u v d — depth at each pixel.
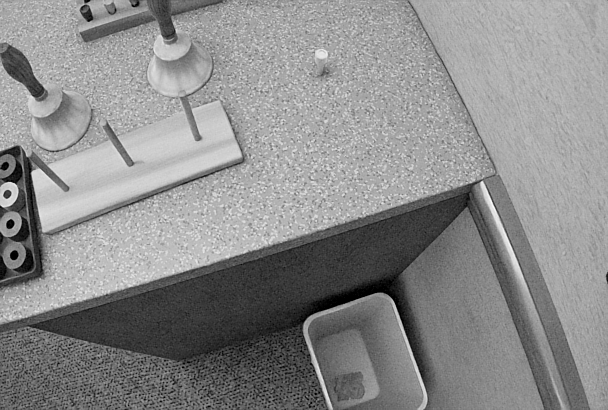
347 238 0.615
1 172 0.531
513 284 0.538
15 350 1.344
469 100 0.587
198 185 0.555
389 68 0.612
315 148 0.573
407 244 0.786
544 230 0.504
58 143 0.560
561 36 0.386
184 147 0.555
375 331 1.241
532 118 0.470
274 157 0.568
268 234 0.539
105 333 0.704
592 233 0.422
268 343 1.379
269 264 0.611
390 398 1.215
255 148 0.572
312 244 0.586
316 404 1.326
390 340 1.135
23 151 0.547
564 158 0.437
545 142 0.460
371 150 0.574
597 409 0.464
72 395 1.310
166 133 0.561
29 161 0.562
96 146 0.554
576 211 0.439
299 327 1.396
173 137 0.559
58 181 0.509
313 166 0.566
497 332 0.685
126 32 0.625
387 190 0.558
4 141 0.571
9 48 0.433
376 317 1.198
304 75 0.605
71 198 0.533
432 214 0.646
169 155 0.552
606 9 0.321
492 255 0.613
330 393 1.333
